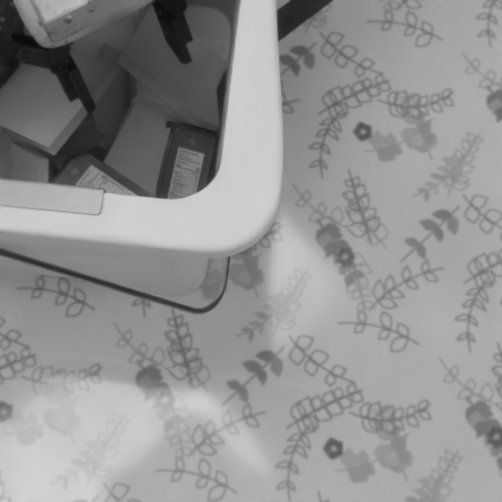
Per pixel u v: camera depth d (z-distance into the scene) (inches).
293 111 36.61
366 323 34.96
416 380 34.53
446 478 33.84
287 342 34.85
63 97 31.44
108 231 21.98
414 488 33.78
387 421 34.26
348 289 35.22
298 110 36.61
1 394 34.58
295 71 36.93
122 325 35.04
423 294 35.16
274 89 22.64
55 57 28.00
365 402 34.40
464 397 34.40
